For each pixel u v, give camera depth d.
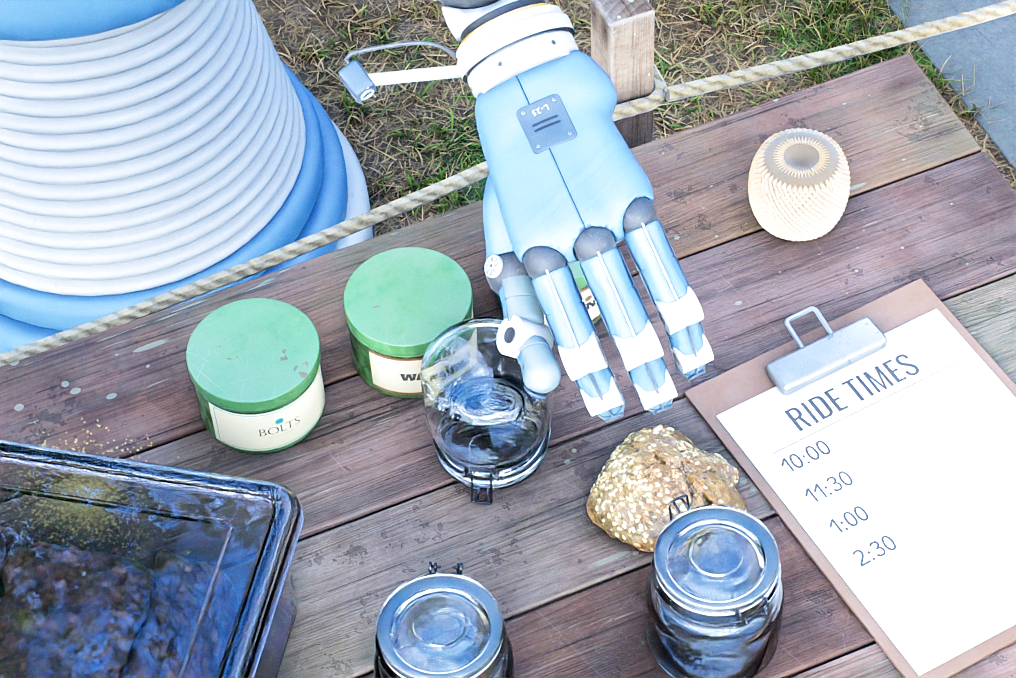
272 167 2.896
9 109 2.700
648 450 1.884
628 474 1.865
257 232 2.900
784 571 1.852
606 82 1.771
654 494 1.851
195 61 2.731
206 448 1.941
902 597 1.828
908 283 2.024
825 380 1.957
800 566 1.854
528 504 1.897
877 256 2.043
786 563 1.856
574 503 1.896
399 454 1.931
